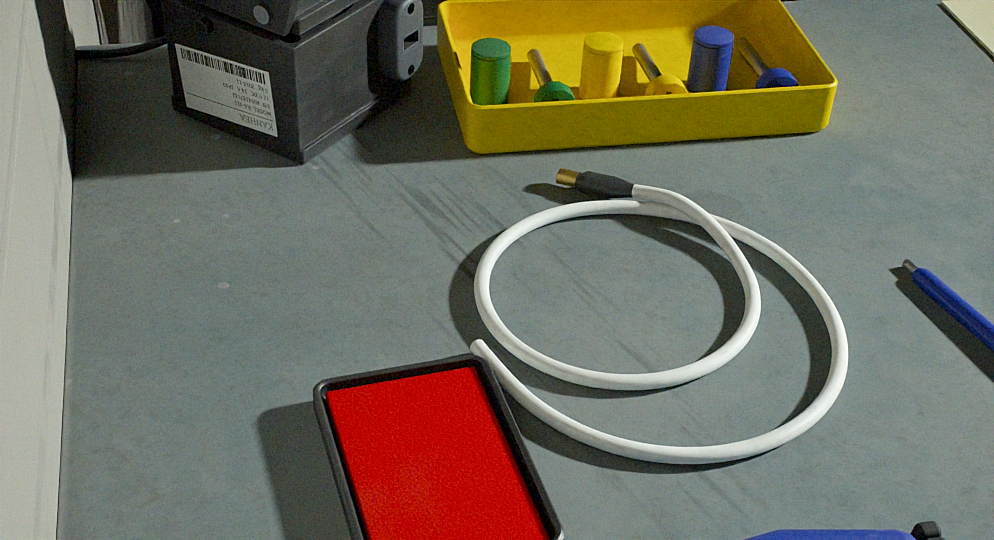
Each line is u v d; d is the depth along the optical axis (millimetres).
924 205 709
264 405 575
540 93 740
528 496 528
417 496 526
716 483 550
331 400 566
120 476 541
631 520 533
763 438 561
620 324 625
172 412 570
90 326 611
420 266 653
